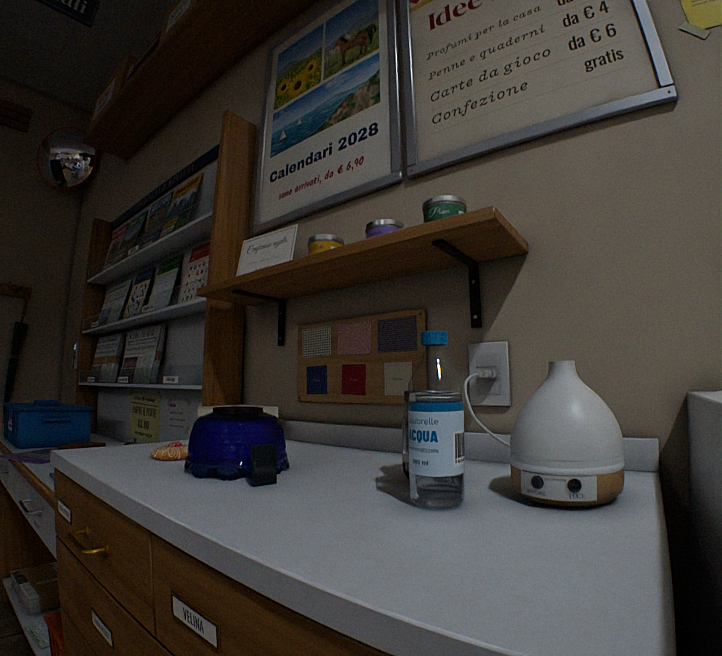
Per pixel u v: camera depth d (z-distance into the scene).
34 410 1.334
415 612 0.225
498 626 0.205
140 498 0.450
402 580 0.269
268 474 0.547
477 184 0.788
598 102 0.647
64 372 2.413
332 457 0.765
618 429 0.425
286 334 1.082
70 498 0.622
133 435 1.576
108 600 0.496
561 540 0.325
